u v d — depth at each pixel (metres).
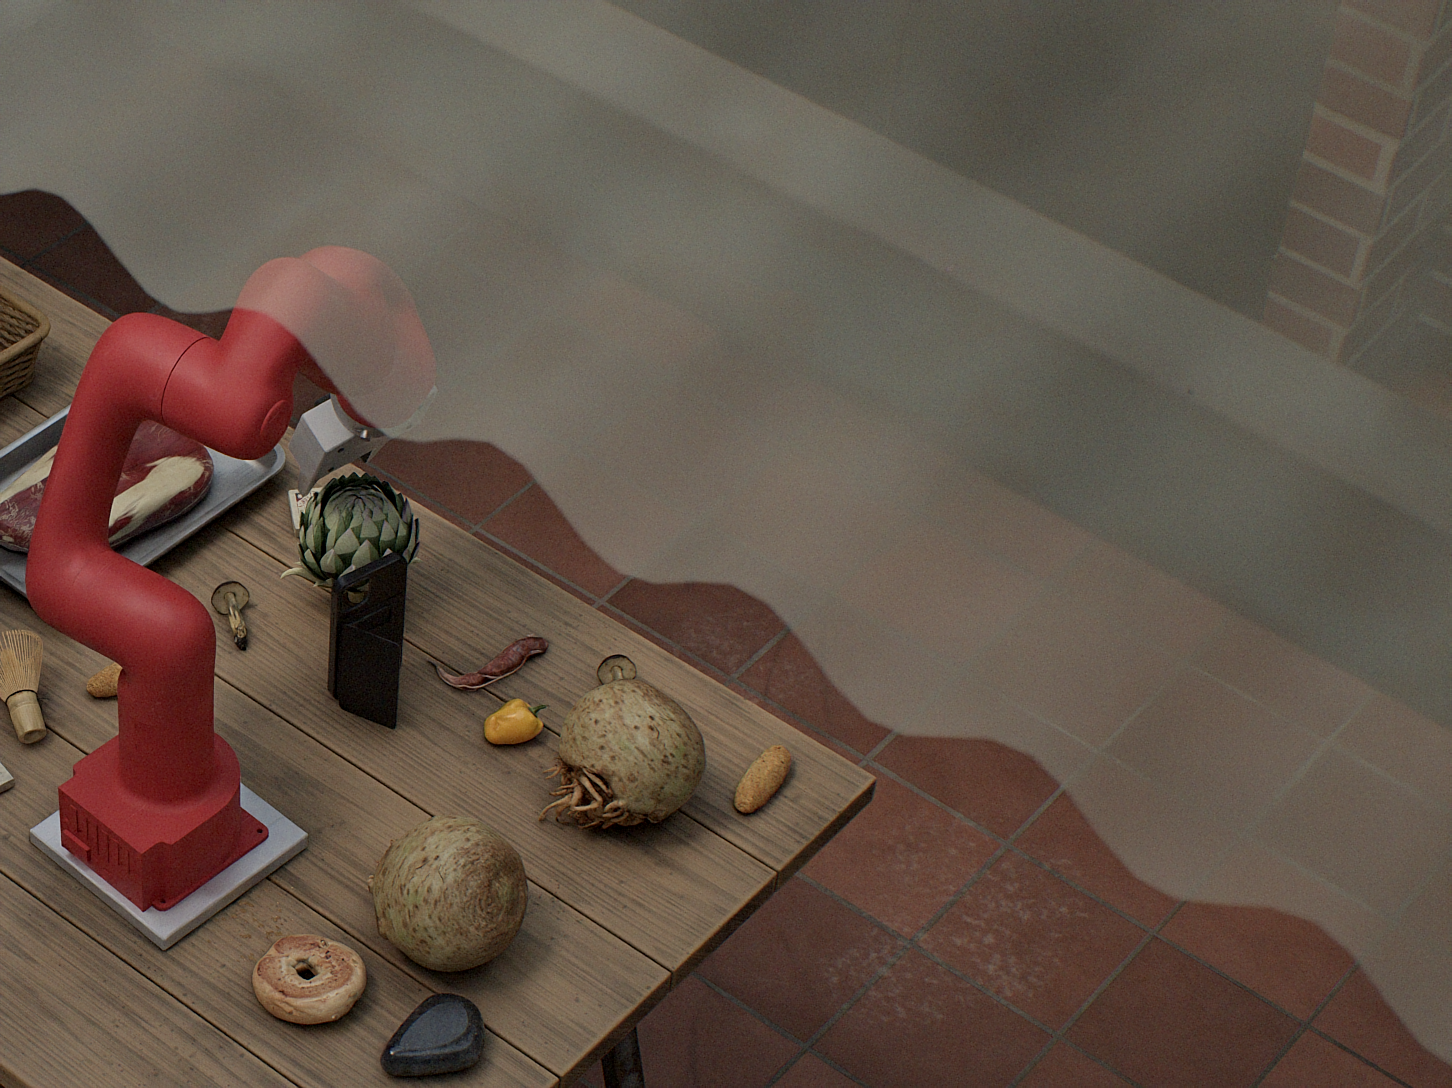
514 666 3.103
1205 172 4.363
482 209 4.793
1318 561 0.852
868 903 3.864
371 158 4.887
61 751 3.060
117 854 2.880
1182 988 3.754
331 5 1.016
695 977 3.799
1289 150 4.246
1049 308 0.882
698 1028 3.748
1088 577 4.223
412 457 4.431
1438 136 4.207
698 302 0.970
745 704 3.066
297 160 4.890
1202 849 3.898
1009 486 0.919
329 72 1.033
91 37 5.127
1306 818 3.924
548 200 0.993
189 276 4.712
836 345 0.938
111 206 4.830
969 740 4.036
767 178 0.925
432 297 4.660
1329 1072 3.660
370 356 2.790
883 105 4.713
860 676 4.119
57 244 4.774
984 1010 3.746
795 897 3.875
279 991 2.815
